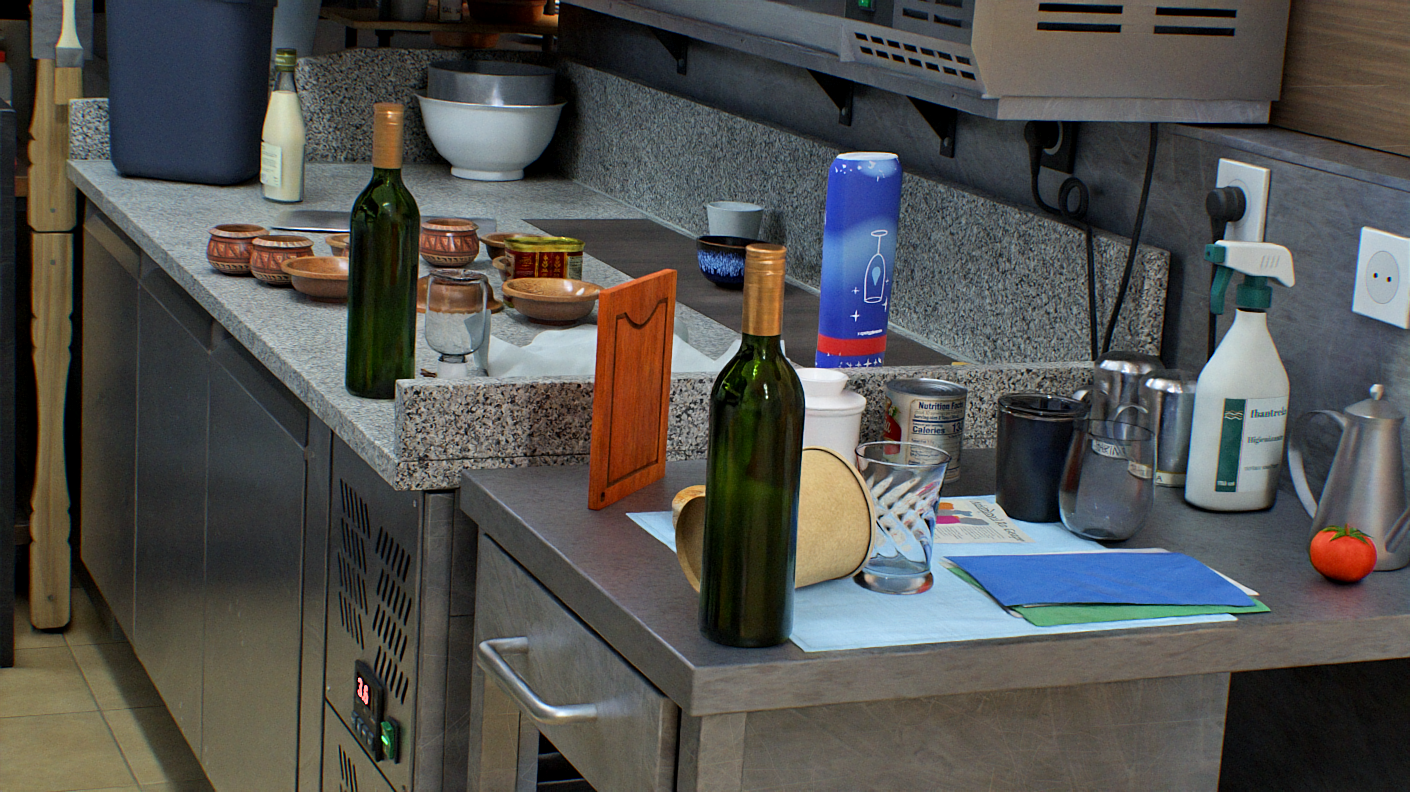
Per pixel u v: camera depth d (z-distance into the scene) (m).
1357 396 2.494
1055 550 2.320
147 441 3.849
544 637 2.264
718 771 1.988
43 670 4.373
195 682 3.569
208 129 4.065
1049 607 2.132
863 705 2.080
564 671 2.218
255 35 4.072
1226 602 2.174
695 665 1.947
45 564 4.522
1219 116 2.749
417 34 5.276
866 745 2.090
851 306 2.702
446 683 2.559
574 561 2.195
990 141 3.149
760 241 3.529
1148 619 2.132
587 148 4.351
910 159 3.347
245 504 3.244
